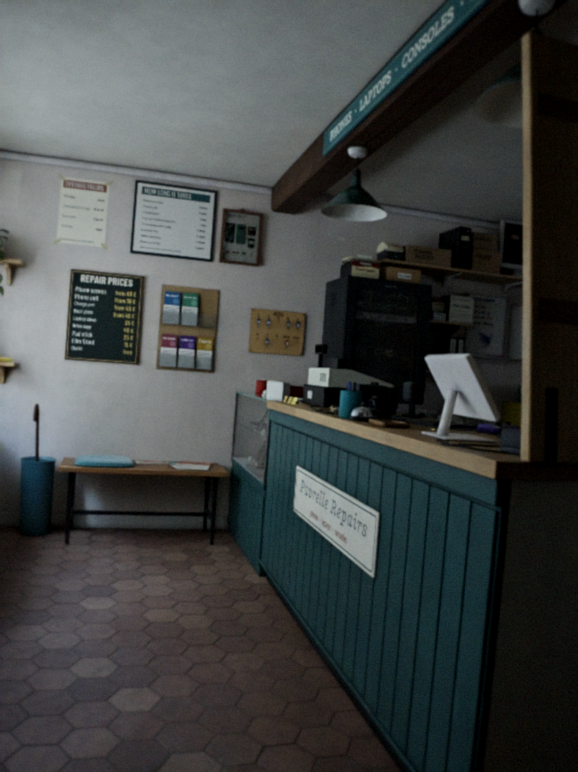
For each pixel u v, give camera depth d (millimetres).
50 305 4006
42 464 3800
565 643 1405
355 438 2139
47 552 3523
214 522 3931
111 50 2535
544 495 1372
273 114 3093
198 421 4282
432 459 1591
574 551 1400
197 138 3498
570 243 1363
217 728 1914
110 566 3374
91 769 1661
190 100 2990
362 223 4532
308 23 2242
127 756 1734
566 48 1399
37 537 3797
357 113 2731
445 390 1896
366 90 2641
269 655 2452
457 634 1457
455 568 1488
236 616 2823
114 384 4129
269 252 4363
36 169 3949
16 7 2237
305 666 2380
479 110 1800
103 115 3241
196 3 2159
